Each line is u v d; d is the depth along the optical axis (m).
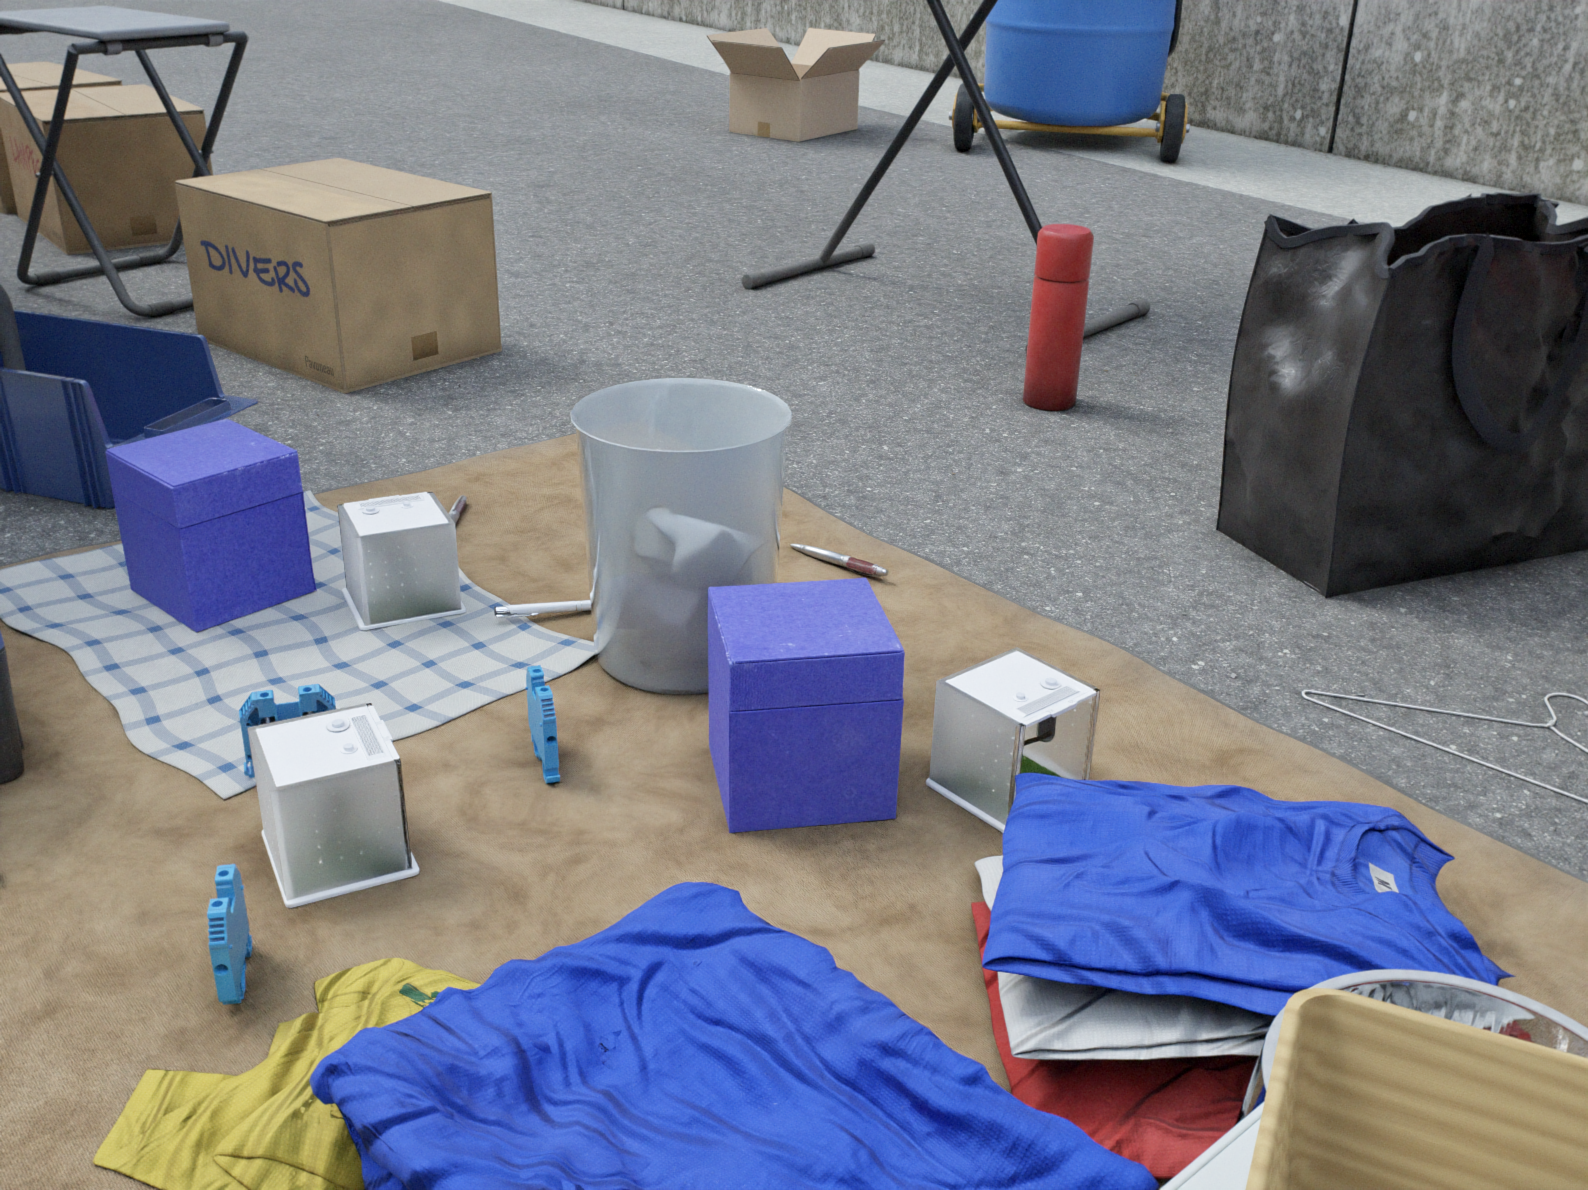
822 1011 0.973
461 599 1.618
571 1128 0.902
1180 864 1.038
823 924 1.141
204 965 1.083
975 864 1.194
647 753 1.353
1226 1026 0.944
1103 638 1.567
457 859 1.204
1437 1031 0.366
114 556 1.692
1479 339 1.616
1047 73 4.159
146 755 1.330
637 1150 0.906
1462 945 0.950
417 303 2.287
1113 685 1.487
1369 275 1.593
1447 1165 0.375
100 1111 0.956
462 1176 0.805
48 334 2.003
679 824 1.255
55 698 1.414
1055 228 2.165
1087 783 1.195
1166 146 4.095
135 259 2.858
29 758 1.322
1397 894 0.996
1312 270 1.671
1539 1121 0.362
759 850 1.224
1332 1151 0.386
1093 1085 0.962
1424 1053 0.369
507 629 1.558
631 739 1.374
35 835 1.219
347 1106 0.844
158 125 2.955
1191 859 1.040
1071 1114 0.949
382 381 2.280
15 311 2.007
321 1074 0.867
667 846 1.227
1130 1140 0.928
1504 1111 0.365
